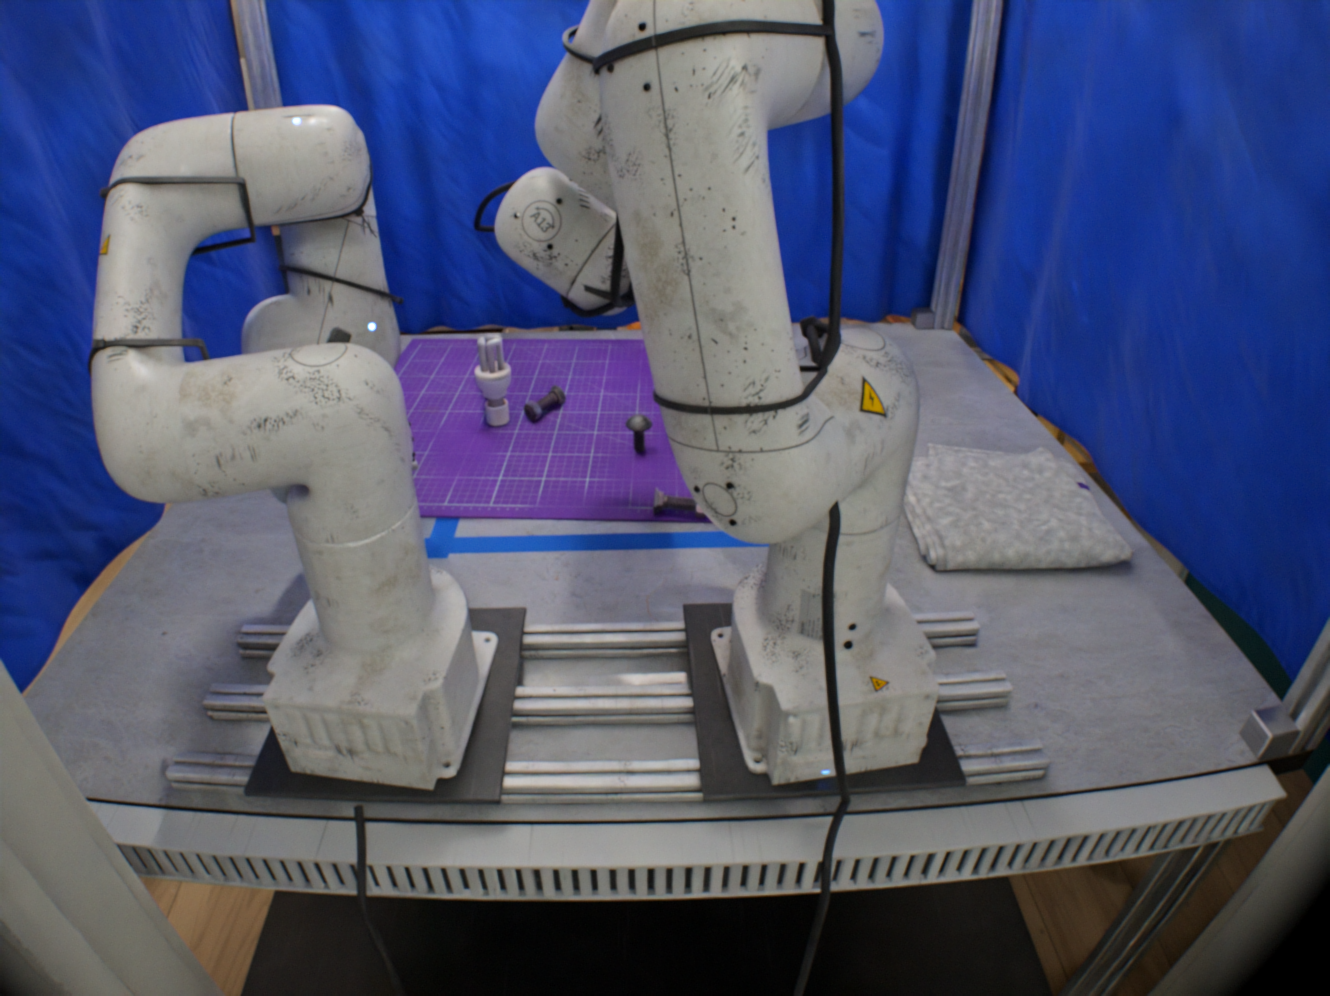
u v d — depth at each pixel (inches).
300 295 23.65
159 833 18.98
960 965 33.95
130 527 29.86
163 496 16.10
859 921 36.44
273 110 20.22
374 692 18.55
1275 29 21.01
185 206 19.12
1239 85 23.14
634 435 34.67
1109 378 32.32
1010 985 32.75
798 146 43.35
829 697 14.59
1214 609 60.36
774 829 19.19
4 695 13.44
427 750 18.83
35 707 22.42
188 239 19.53
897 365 16.53
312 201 20.46
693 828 19.32
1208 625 24.21
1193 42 25.48
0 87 22.76
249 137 19.46
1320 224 20.09
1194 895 42.75
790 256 46.39
